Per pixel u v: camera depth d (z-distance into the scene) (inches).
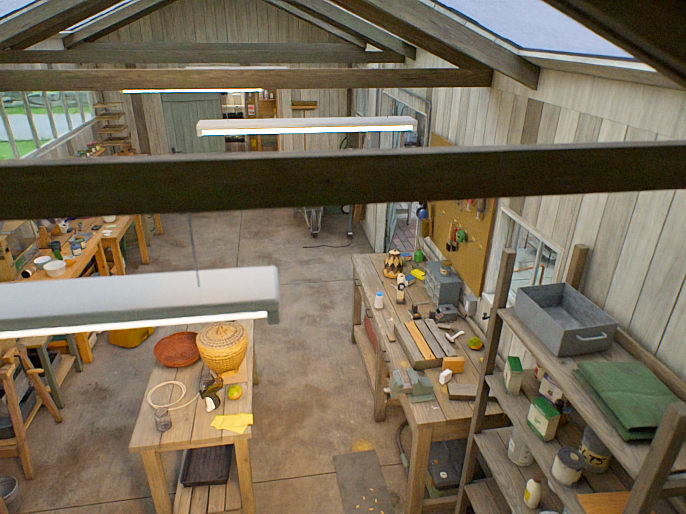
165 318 34.96
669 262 60.43
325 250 238.95
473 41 81.77
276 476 119.54
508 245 107.32
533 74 86.06
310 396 145.30
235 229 262.01
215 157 32.78
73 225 187.40
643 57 37.69
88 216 32.74
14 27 133.68
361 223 267.09
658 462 45.37
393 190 35.57
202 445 93.16
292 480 118.54
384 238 233.02
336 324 180.24
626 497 61.07
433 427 93.91
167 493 99.09
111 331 165.17
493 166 36.02
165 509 98.69
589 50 65.68
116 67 247.84
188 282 38.07
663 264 61.38
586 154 36.85
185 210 33.66
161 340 112.12
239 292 36.74
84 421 135.29
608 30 35.89
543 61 79.18
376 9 94.12
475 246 115.88
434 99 140.33
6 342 113.86
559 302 76.97
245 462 96.34
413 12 78.16
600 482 63.66
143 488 116.07
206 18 244.50
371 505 112.44
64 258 155.21
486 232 109.45
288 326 178.72
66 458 123.79
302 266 222.96
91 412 138.43
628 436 51.78
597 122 71.97
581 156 36.85
